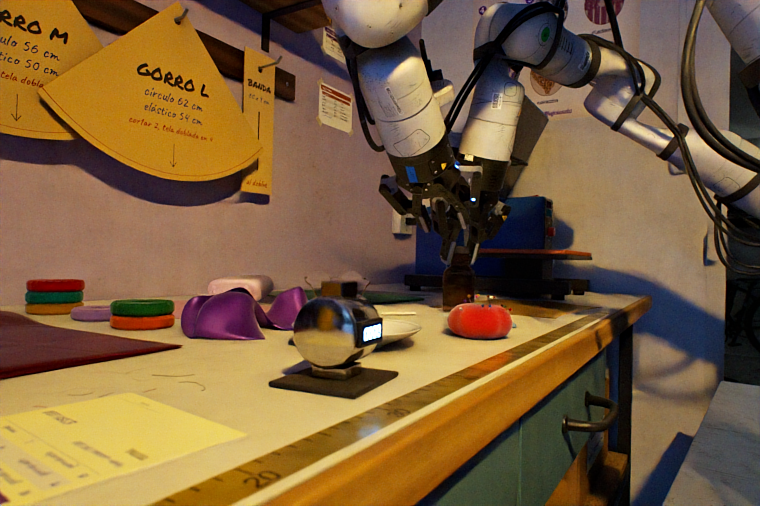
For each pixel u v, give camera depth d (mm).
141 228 930
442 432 265
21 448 209
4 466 192
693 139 857
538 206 1438
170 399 289
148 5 934
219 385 322
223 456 210
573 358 536
